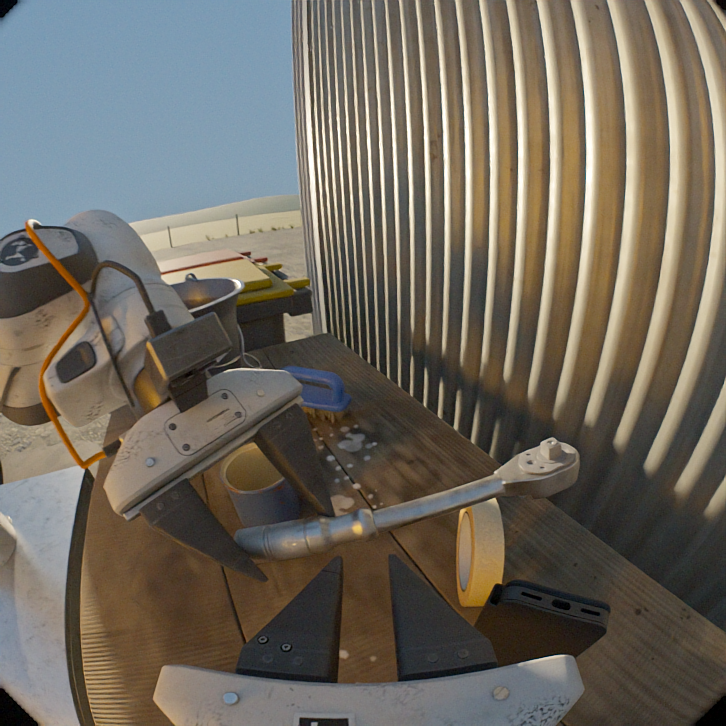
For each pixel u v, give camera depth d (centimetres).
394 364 123.6
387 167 95.7
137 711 14.7
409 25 66.0
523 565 31.2
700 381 36.4
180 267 132.5
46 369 16.6
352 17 83.5
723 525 32.2
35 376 18.7
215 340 17.0
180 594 28.6
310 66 120.7
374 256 115.4
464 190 73.2
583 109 41.7
